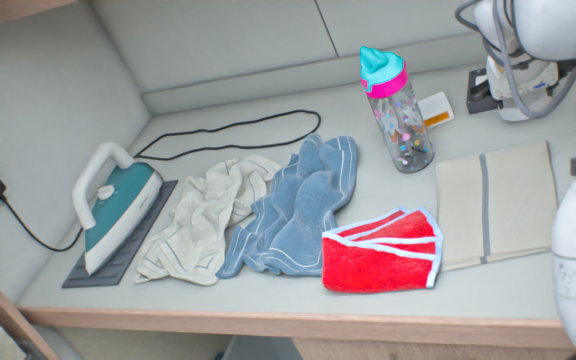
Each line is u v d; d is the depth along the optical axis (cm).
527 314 93.9
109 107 173.6
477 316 97.0
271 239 120.7
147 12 165.4
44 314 140.8
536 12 55.2
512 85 79.7
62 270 149.1
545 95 121.1
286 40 156.3
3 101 148.5
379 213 120.7
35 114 155.1
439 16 139.3
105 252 142.0
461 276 103.3
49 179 157.2
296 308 112.5
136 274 135.8
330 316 107.1
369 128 140.3
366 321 104.0
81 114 166.0
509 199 109.7
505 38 88.0
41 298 144.7
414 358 111.3
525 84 108.7
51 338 155.0
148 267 132.5
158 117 183.3
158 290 130.6
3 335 139.1
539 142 115.2
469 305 98.9
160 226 145.8
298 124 152.4
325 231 122.3
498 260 102.5
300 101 159.2
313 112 152.4
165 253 131.6
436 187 119.5
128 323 130.6
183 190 148.8
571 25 55.0
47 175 156.8
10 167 148.9
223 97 172.0
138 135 180.6
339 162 131.7
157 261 133.4
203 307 121.9
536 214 105.1
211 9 158.2
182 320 122.8
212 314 118.5
